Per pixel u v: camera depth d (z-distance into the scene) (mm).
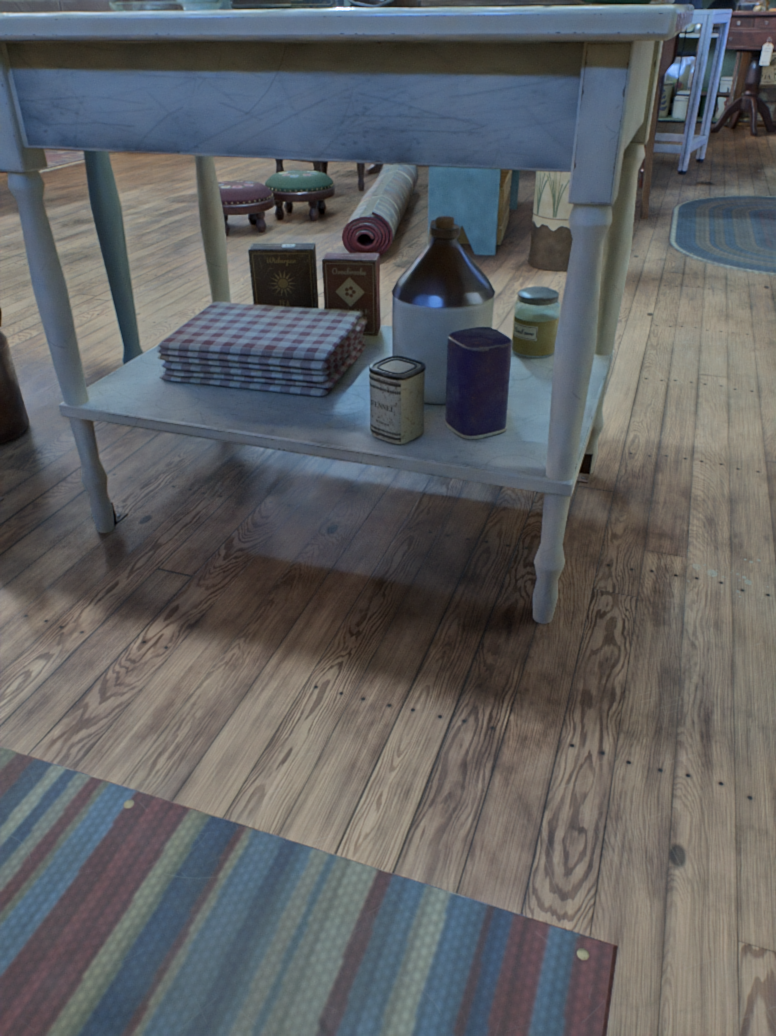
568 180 2581
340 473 1562
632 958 761
